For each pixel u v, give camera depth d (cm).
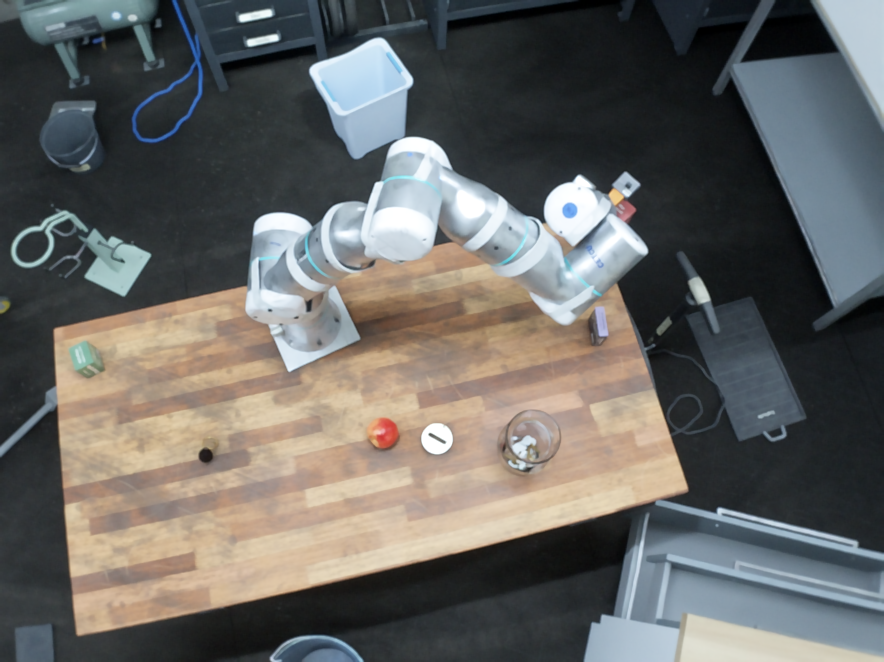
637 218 278.8
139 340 169.6
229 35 269.7
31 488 237.9
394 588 228.6
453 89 300.2
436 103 297.4
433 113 295.5
